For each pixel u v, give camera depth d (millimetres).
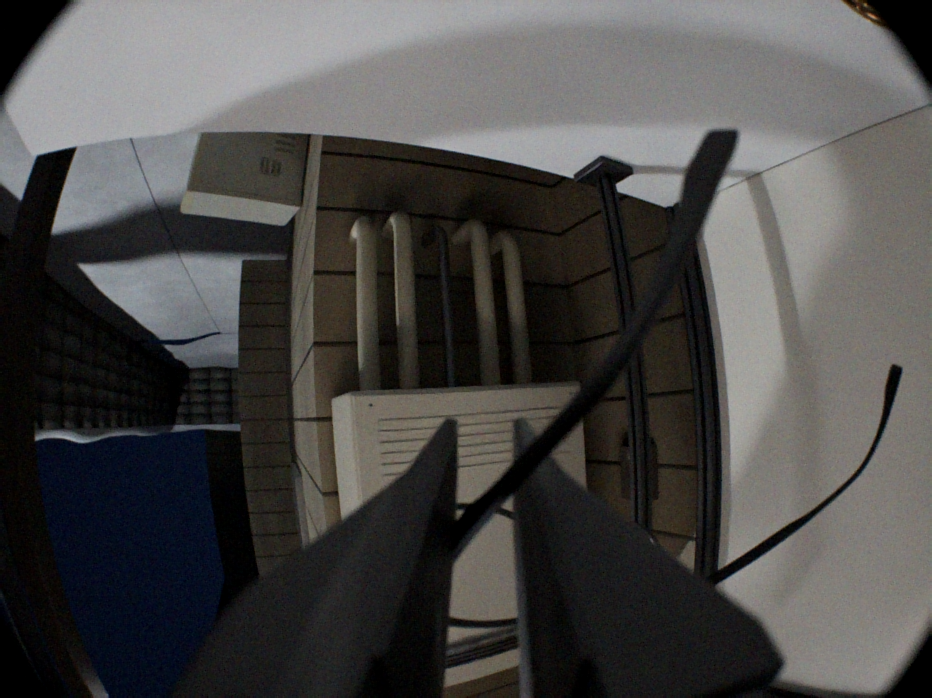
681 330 853
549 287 1187
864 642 279
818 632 365
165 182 1597
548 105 397
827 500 124
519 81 358
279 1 216
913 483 283
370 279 842
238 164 1311
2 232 1205
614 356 58
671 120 407
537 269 1178
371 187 1004
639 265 956
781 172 463
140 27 179
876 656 246
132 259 2228
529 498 72
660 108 387
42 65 139
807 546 427
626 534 55
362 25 265
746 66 286
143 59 217
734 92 333
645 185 576
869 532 335
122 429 3755
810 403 452
